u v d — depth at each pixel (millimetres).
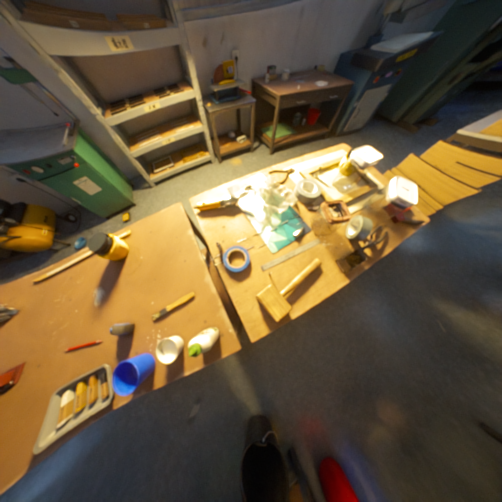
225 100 1412
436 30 1840
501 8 1634
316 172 713
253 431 800
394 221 621
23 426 389
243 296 526
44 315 505
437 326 1124
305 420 925
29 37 734
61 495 856
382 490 810
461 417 920
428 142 2239
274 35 1302
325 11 1345
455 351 1052
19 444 377
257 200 690
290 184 729
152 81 1218
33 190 1455
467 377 995
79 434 931
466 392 965
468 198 1698
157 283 552
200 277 558
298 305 507
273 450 811
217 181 1884
